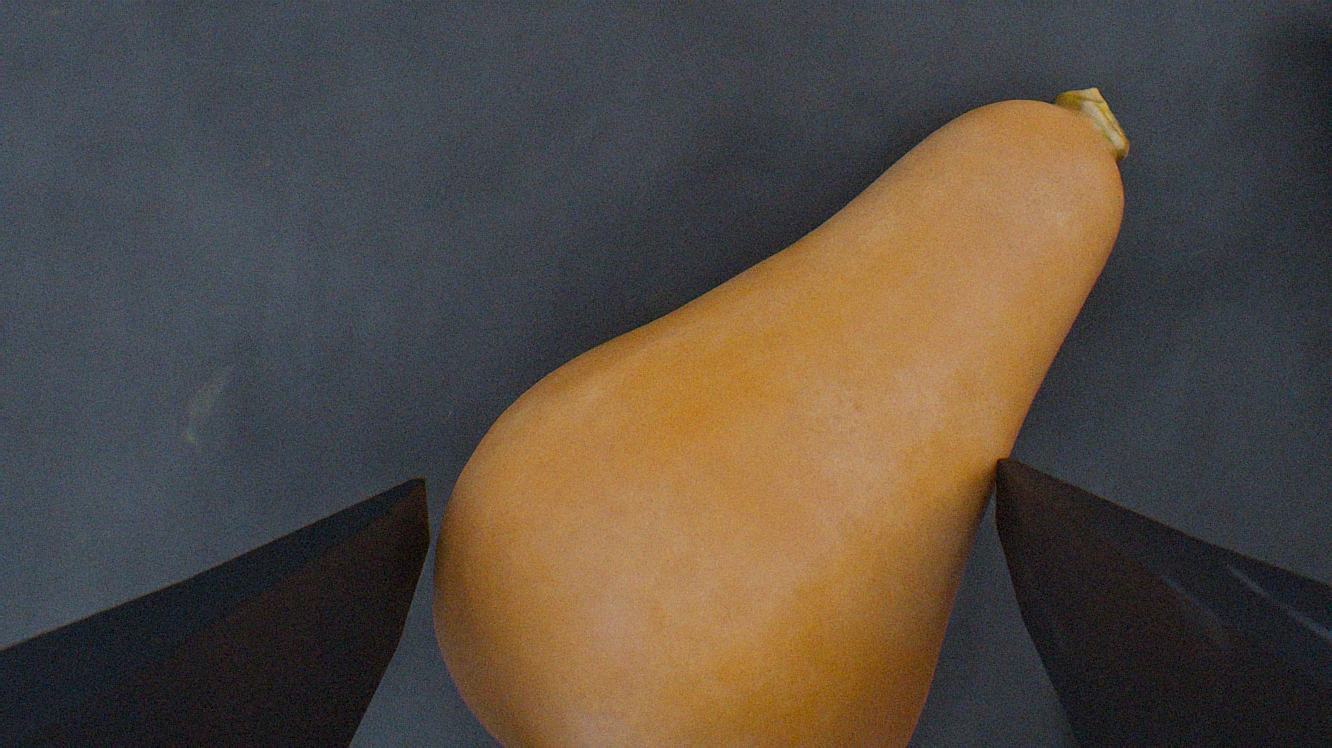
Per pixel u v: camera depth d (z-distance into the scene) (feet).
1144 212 0.648
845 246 0.520
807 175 0.603
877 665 0.429
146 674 0.298
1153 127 0.640
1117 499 0.678
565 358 0.594
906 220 0.521
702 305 0.520
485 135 0.566
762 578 0.414
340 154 0.553
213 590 0.353
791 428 0.449
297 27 0.539
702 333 0.495
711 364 0.475
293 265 0.558
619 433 0.451
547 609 0.413
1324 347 0.689
